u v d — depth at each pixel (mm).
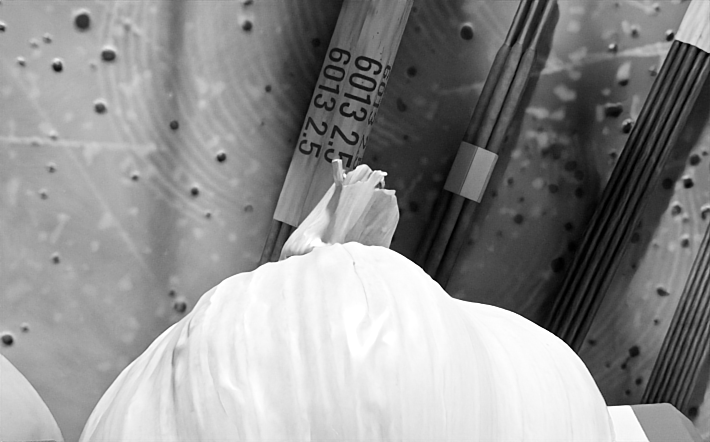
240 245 498
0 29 468
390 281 144
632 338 544
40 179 477
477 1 510
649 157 521
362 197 167
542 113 522
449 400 138
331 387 136
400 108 507
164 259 492
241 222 497
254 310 143
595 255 520
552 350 152
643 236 539
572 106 525
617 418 159
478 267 523
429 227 509
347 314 140
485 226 522
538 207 526
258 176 497
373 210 168
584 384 150
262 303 145
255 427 136
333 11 496
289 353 138
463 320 145
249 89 492
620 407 162
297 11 493
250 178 496
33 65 472
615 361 543
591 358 540
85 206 482
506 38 508
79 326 487
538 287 530
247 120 493
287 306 142
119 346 492
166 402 141
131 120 483
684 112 521
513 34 508
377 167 508
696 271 538
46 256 481
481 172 506
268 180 498
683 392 535
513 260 526
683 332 535
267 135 496
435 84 510
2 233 476
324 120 484
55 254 482
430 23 506
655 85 524
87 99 478
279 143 497
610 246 521
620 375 544
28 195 477
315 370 137
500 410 143
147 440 140
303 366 138
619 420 158
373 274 144
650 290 543
